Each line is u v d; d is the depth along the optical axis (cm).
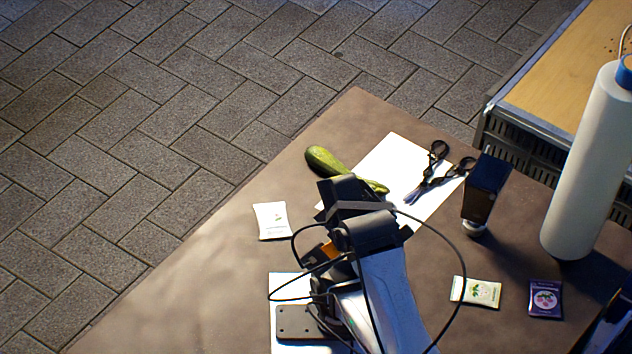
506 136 329.8
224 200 334.1
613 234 235.0
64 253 320.9
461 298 176.8
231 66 363.3
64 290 314.7
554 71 323.5
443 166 242.8
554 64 325.0
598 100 193.8
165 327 217.7
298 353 214.5
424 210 236.1
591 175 205.7
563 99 317.7
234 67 363.1
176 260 226.3
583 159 204.2
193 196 334.1
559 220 218.5
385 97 359.5
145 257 321.5
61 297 312.7
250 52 367.0
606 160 201.8
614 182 207.3
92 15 373.4
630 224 323.6
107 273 318.0
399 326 184.0
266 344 216.7
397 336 183.7
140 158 341.0
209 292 222.6
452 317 177.1
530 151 327.2
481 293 224.4
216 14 376.0
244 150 345.1
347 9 380.2
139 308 219.7
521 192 239.9
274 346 215.1
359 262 183.5
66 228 325.6
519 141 328.1
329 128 247.1
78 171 337.2
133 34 369.3
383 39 373.3
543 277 228.2
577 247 222.3
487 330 220.7
